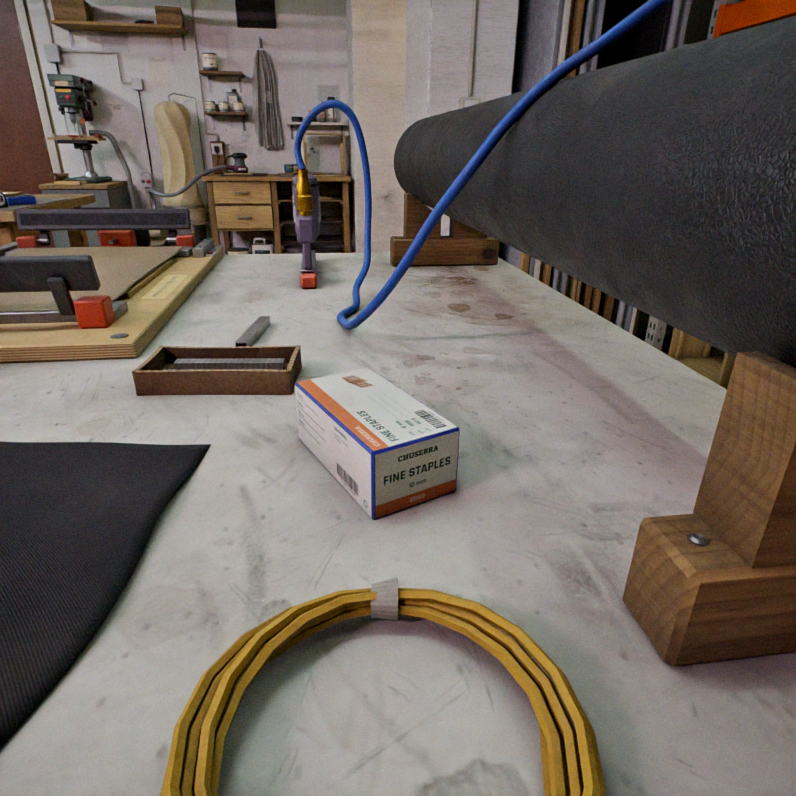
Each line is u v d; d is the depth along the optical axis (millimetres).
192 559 284
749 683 221
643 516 322
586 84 372
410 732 201
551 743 184
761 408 202
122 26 3998
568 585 270
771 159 190
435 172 710
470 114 628
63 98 3976
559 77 437
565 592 266
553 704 195
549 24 1994
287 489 344
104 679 220
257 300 771
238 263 1018
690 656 224
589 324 681
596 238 317
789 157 183
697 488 350
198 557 286
